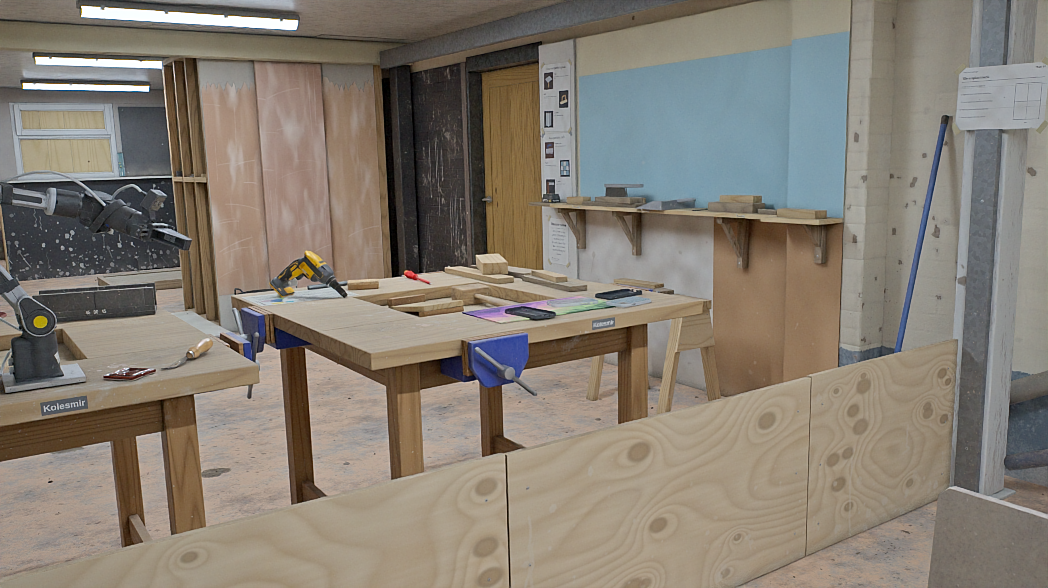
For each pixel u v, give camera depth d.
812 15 3.692
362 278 7.271
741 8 4.209
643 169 4.917
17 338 1.826
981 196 2.998
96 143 10.440
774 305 4.251
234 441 4.072
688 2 4.507
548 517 2.139
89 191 1.843
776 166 4.142
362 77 7.054
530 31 5.165
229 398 4.822
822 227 3.738
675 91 4.638
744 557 2.588
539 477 2.107
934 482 3.154
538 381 5.013
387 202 7.313
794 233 3.901
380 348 2.107
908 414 3.000
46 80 9.153
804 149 3.802
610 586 2.289
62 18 5.460
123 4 4.923
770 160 4.167
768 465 2.599
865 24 3.502
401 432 2.271
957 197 3.440
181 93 7.020
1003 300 3.056
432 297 3.094
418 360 2.137
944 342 3.077
